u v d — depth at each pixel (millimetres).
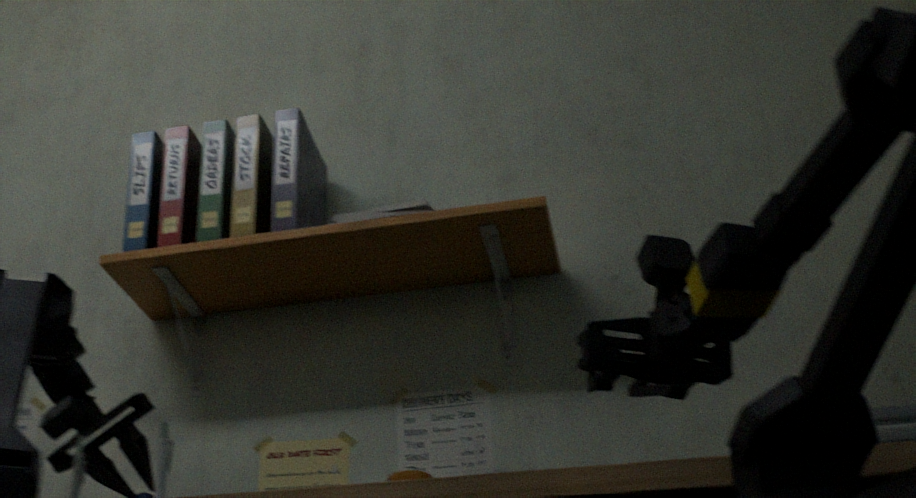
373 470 1865
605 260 1889
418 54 2132
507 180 1989
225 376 1998
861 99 824
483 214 1738
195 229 1949
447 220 1754
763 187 1862
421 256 1854
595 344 1133
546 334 1870
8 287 1213
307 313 2000
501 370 1868
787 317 1776
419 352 1918
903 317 1729
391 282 1933
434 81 2102
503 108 2043
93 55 2343
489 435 1832
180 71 2268
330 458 1891
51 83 2346
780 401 878
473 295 1929
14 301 1197
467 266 1881
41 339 1255
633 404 1791
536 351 1864
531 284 1908
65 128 2293
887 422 1159
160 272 1905
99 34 2359
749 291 990
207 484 1934
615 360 1150
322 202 2019
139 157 1965
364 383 1924
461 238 1802
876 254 811
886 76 773
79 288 2146
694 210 1879
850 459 908
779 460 893
